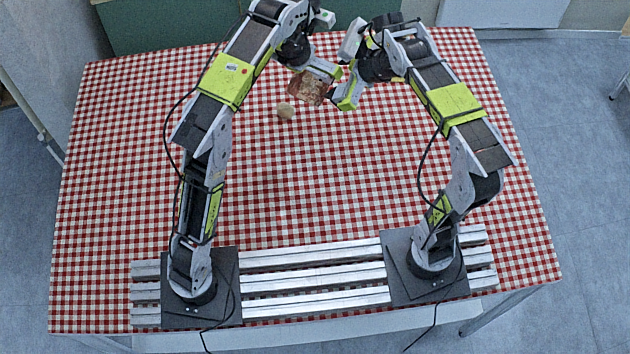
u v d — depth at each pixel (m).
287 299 1.013
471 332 1.719
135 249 1.100
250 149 1.245
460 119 0.675
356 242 1.081
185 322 0.974
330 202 1.174
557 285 1.902
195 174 0.773
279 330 1.586
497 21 2.390
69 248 1.093
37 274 1.871
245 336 1.572
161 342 1.546
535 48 2.604
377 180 1.206
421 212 1.165
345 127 1.284
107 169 1.208
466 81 1.377
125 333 0.999
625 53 2.652
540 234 1.138
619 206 2.095
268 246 1.115
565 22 2.552
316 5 0.821
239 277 1.029
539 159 2.218
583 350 1.751
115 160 1.222
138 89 1.344
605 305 1.847
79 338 1.086
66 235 1.110
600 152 2.251
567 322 1.817
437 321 1.607
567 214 2.072
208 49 1.422
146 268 1.044
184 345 1.546
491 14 2.338
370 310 1.044
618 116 2.379
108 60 1.405
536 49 2.601
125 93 1.337
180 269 0.886
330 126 1.285
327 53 1.417
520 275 1.085
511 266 1.096
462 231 1.097
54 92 1.395
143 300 1.006
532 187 1.204
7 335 1.716
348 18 1.847
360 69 0.885
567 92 2.445
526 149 2.245
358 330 1.591
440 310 1.627
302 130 1.277
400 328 1.595
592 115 2.372
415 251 0.978
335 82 1.361
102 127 1.276
